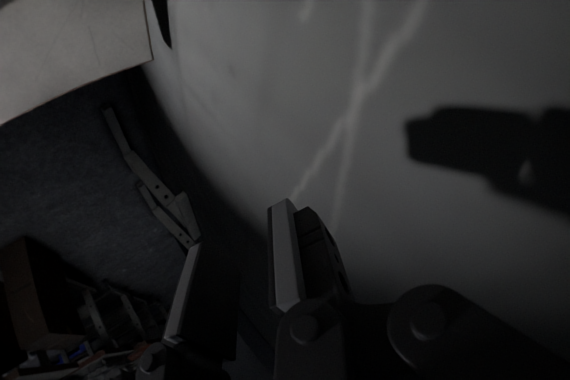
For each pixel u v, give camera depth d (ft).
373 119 0.381
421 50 0.262
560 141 0.174
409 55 0.279
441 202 0.347
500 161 0.245
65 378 3.234
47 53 0.576
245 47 0.549
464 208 0.317
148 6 0.975
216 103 0.848
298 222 0.218
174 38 0.885
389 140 0.376
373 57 0.322
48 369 2.485
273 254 0.182
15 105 0.592
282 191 0.768
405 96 0.316
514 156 0.227
